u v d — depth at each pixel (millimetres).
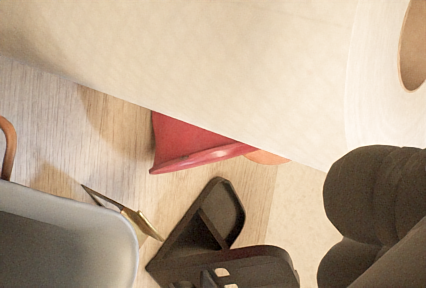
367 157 86
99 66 282
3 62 368
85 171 449
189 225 561
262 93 225
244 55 222
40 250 306
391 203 81
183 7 233
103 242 285
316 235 650
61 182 434
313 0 201
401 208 80
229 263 515
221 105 244
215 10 224
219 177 576
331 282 99
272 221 681
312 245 655
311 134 222
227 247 526
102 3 259
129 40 256
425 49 263
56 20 283
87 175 452
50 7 281
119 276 291
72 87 417
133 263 291
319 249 651
